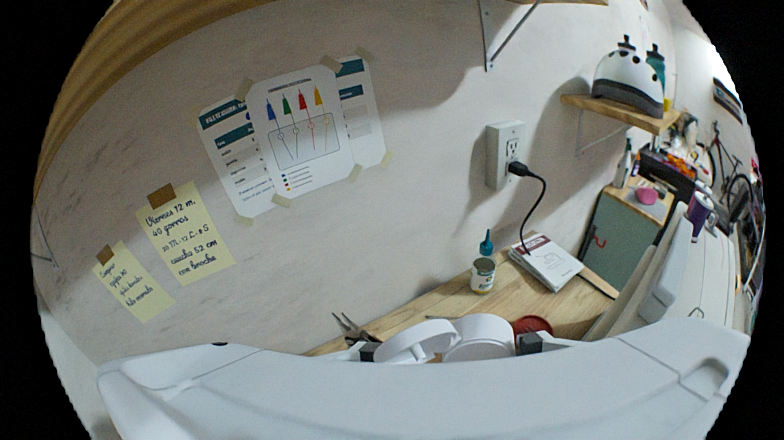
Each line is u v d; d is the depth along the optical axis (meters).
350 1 0.197
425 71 0.287
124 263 0.199
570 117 0.485
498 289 0.479
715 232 0.117
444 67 0.294
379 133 0.307
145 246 0.214
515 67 0.342
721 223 0.678
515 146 0.392
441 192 0.411
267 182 0.270
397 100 0.294
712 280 0.090
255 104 0.216
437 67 0.290
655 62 0.304
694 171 0.682
